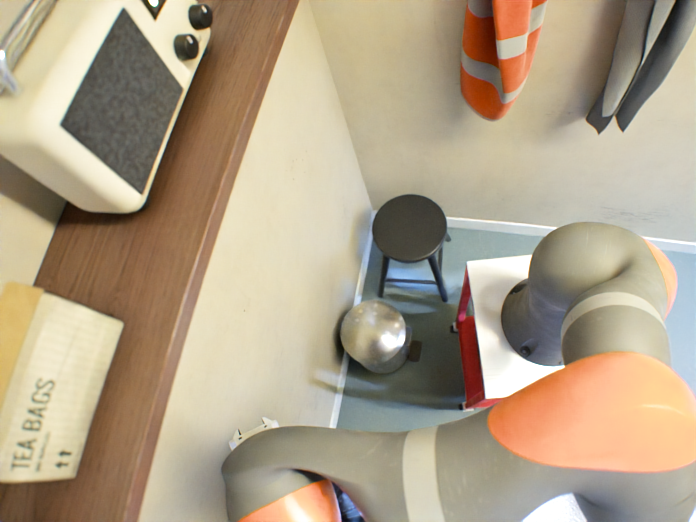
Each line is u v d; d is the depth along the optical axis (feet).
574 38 3.187
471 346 5.427
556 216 5.894
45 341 0.967
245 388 3.153
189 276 1.249
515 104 4.056
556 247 2.281
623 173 4.653
